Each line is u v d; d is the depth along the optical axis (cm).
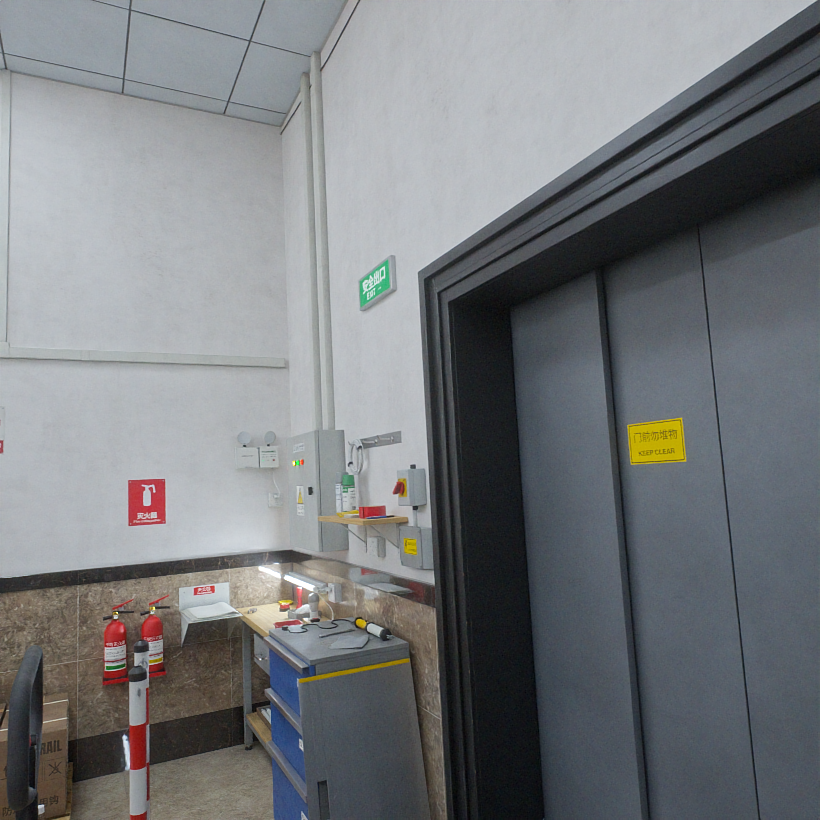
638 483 190.0
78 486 353.1
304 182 372.3
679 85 141.5
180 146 400.6
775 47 117.0
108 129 382.6
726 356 164.0
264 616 349.1
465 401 227.1
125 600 354.9
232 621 364.1
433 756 236.8
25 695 92.6
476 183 215.3
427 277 237.3
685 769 174.8
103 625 348.7
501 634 222.3
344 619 295.5
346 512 286.1
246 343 404.3
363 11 304.1
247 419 398.9
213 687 369.8
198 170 403.8
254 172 420.2
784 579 150.2
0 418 340.3
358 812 223.5
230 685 374.0
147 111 394.1
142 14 324.6
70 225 367.0
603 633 197.2
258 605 386.5
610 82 160.2
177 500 375.0
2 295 346.0
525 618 227.4
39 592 337.3
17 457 341.9
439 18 238.3
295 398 401.7
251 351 405.1
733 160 132.5
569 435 211.3
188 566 370.6
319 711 228.2
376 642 251.9
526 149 190.8
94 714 341.9
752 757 157.5
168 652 361.4
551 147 180.5
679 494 176.9
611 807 194.0
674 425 178.4
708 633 168.5
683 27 140.6
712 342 167.7
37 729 116.7
